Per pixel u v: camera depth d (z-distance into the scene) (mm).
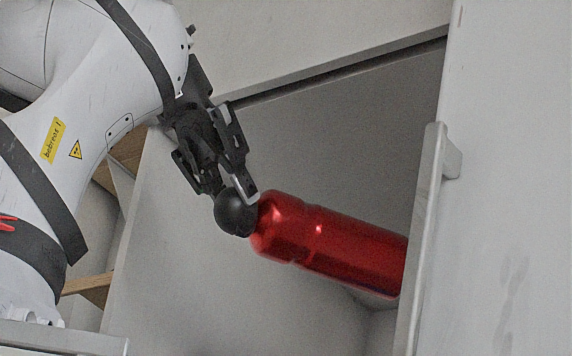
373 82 1748
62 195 1275
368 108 1799
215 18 1940
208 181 1677
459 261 1280
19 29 1317
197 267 1986
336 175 1957
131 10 1324
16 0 1297
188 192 1992
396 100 1770
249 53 1852
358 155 1899
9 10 1304
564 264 1199
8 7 1301
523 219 1251
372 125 1830
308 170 1963
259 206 1650
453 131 1356
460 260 1280
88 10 1323
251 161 1978
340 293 2237
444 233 1307
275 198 1647
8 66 1336
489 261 1256
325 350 2187
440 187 1336
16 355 1018
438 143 1300
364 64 1740
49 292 1250
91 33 1312
